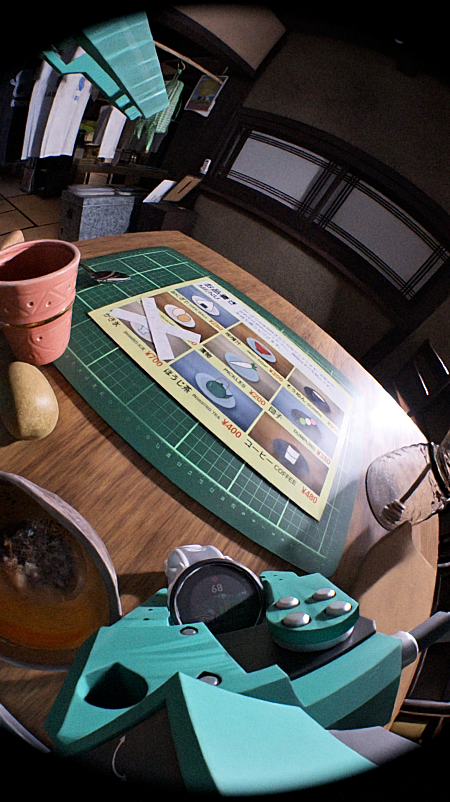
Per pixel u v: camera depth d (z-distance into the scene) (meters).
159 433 0.166
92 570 0.085
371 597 0.144
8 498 0.076
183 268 0.328
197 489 0.154
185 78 0.646
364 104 0.444
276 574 0.094
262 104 0.721
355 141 0.679
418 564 0.189
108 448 0.145
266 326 0.320
